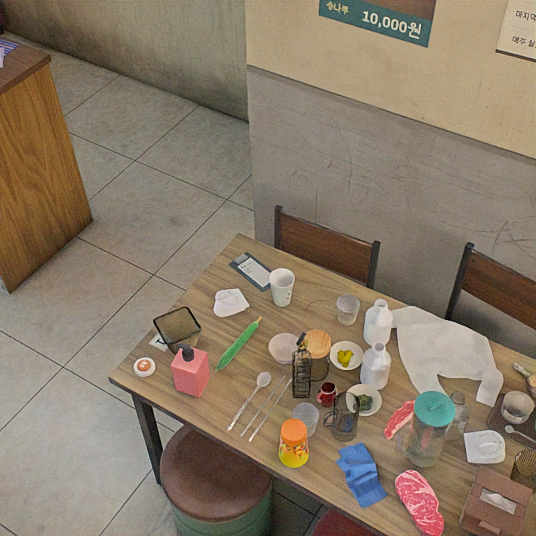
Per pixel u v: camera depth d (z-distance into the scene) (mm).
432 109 2240
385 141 2420
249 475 2205
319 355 2001
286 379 2112
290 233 2441
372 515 1837
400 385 2089
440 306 2807
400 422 1999
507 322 2664
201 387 2064
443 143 2296
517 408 1962
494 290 2292
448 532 1806
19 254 3252
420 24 2074
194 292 2343
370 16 2145
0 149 2916
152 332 2238
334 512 2130
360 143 2486
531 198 2252
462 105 2173
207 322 2259
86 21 4337
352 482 1874
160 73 4274
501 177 2261
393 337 2204
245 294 2332
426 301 2833
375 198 2618
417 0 2032
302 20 2290
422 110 2262
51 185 3251
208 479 2199
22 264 3295
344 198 2706
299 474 1914
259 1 2335
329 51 2310
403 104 2287
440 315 2841
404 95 2262
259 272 2389
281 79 2488
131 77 4444
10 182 3032
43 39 4683
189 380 2022
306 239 2420
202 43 3928
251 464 2229
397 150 2417
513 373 2109
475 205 2389
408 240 2666
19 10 4624
